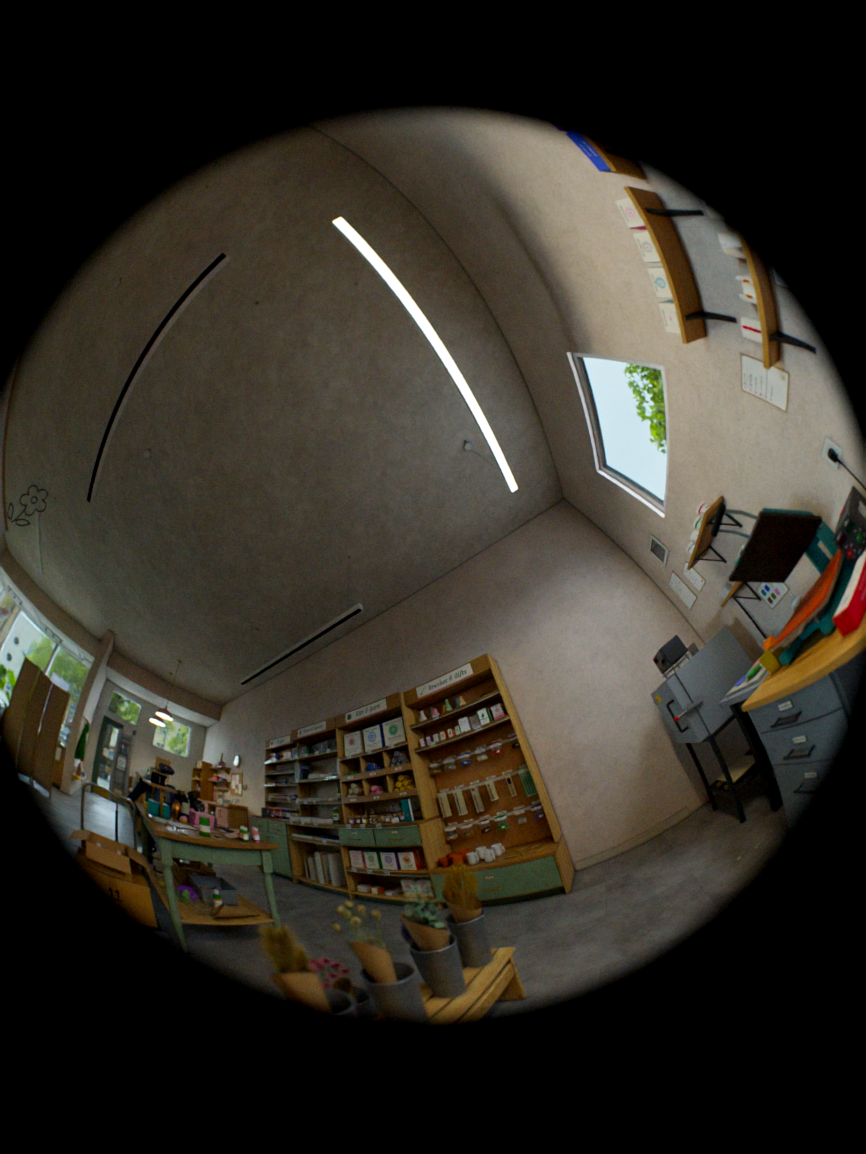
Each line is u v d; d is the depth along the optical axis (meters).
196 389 1.432
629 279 0.448
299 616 3.488
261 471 2.129
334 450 2.196
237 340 1.306
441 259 1.206
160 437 1.541
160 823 0.462
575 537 2.680
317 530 2.694
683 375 0.600
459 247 1.056
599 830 1.007
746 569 0.456
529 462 2.667
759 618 0.655
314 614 3.521
